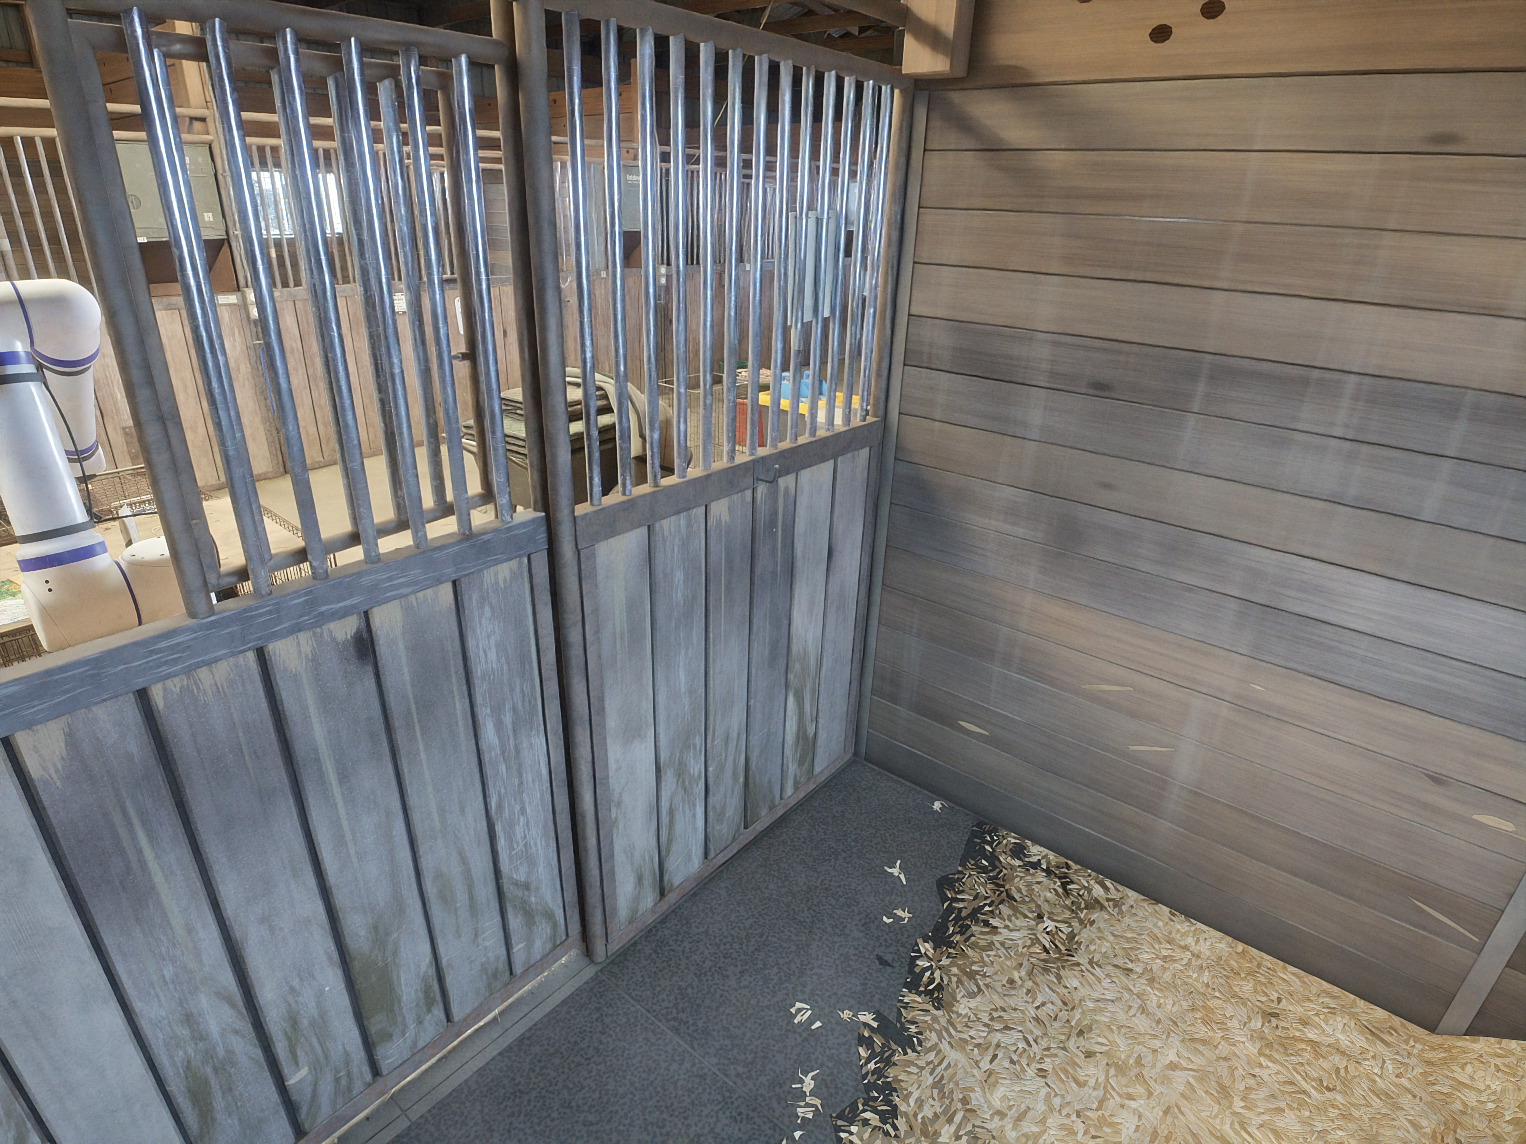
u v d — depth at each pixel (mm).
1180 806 2219
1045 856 2514
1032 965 2143
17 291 1578
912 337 2310
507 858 1835
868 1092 1819
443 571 1491
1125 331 1946
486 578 1576
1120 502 2079
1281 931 2140
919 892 2371
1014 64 1917
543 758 1835
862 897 2348
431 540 1491
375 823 1534
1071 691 2327
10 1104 1160
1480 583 1648
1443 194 1502
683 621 1987
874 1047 1920
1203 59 1679
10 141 6490
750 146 10933
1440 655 1733
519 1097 1783
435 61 9003
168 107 1038
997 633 2424
